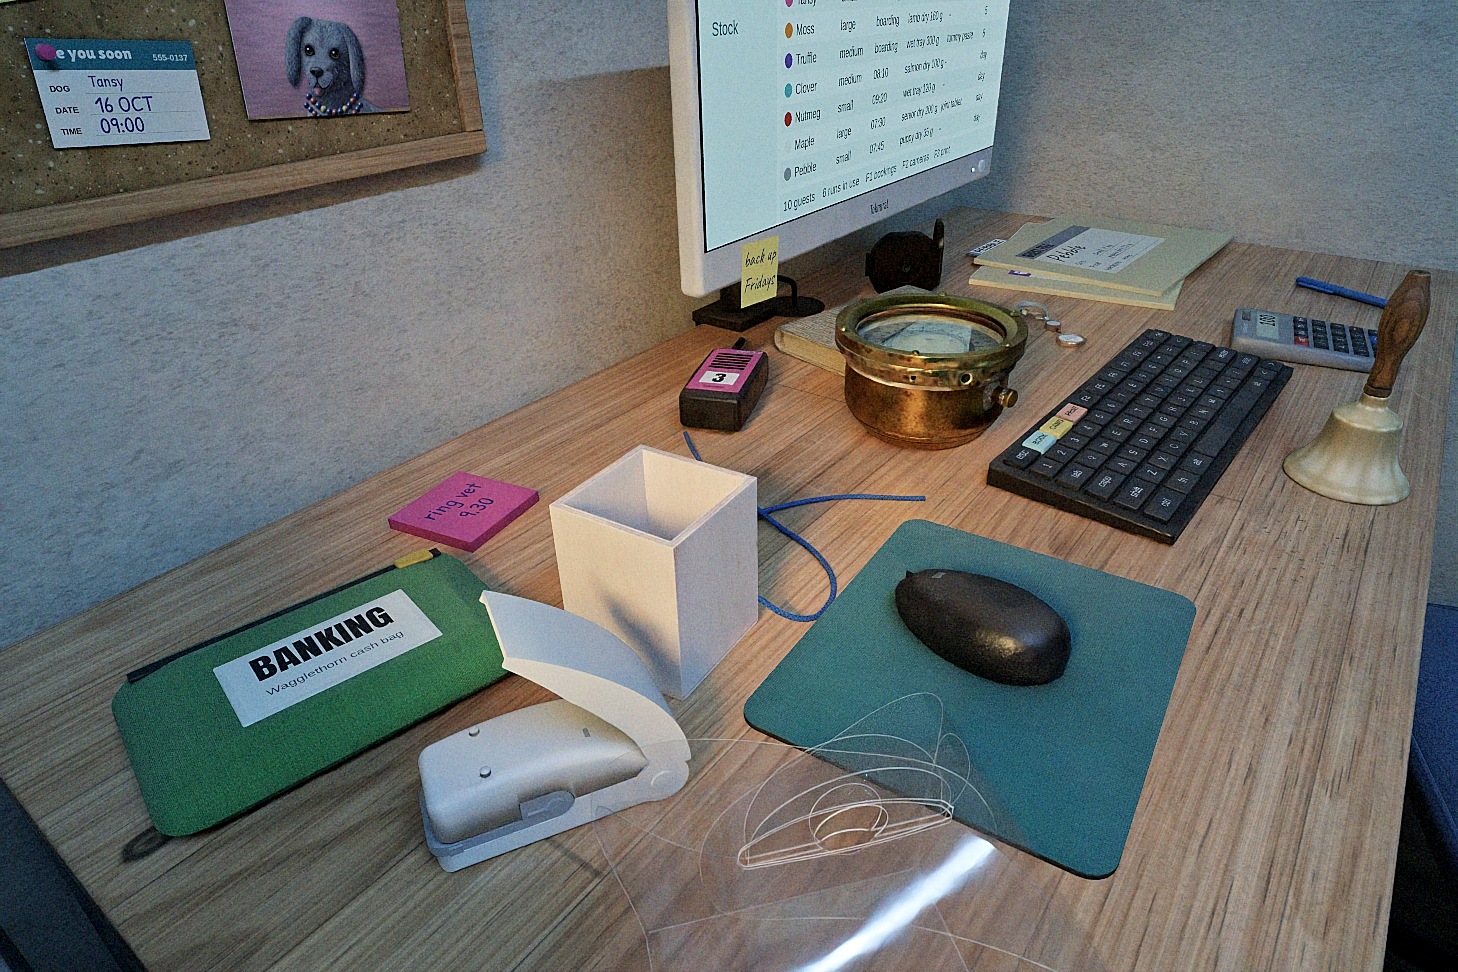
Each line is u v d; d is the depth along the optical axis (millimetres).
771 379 851
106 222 513
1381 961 343
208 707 438
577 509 477
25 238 484
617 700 375
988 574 564
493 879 385
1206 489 634
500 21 703
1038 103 1338
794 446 730
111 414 560
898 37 776
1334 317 966
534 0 722
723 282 677
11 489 528
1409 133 1090
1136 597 539
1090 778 420
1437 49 1043
